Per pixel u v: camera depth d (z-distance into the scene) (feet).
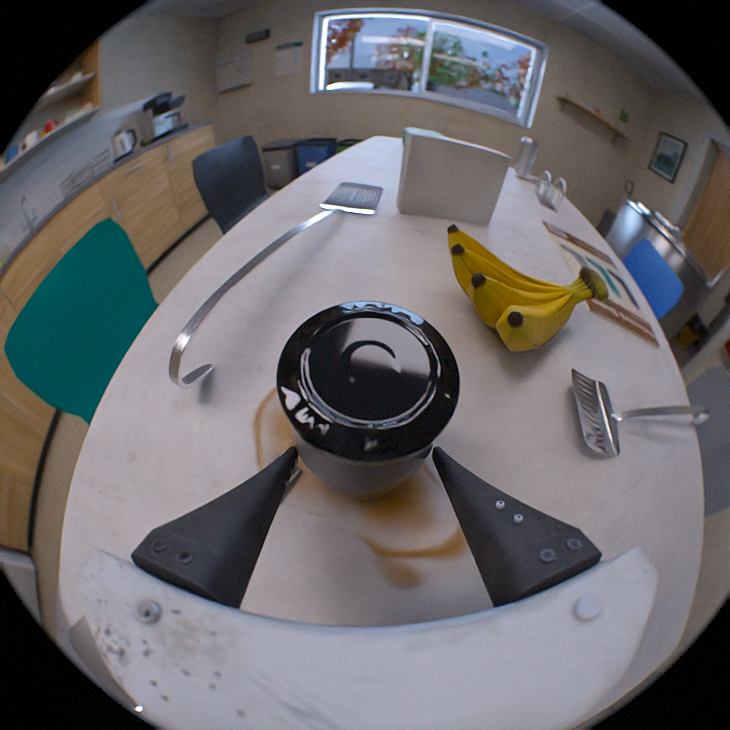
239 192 2.433
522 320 0.478
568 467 0.517
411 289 0.812
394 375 0.269
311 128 5.921
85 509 0.305
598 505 0.450
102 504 0.338
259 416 0.544
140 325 1.536
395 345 0.290
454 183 0.977
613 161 3.845
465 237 0.670
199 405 0.543
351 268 0.849
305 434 0.232
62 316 0.794
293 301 0.746
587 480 0.494
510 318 0.484
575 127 3.676
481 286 0.537
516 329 0.492
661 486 0.446
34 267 1.200
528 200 1.670
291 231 0.774
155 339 0.634
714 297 3.466
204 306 0.520
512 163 5.609
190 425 0.512
